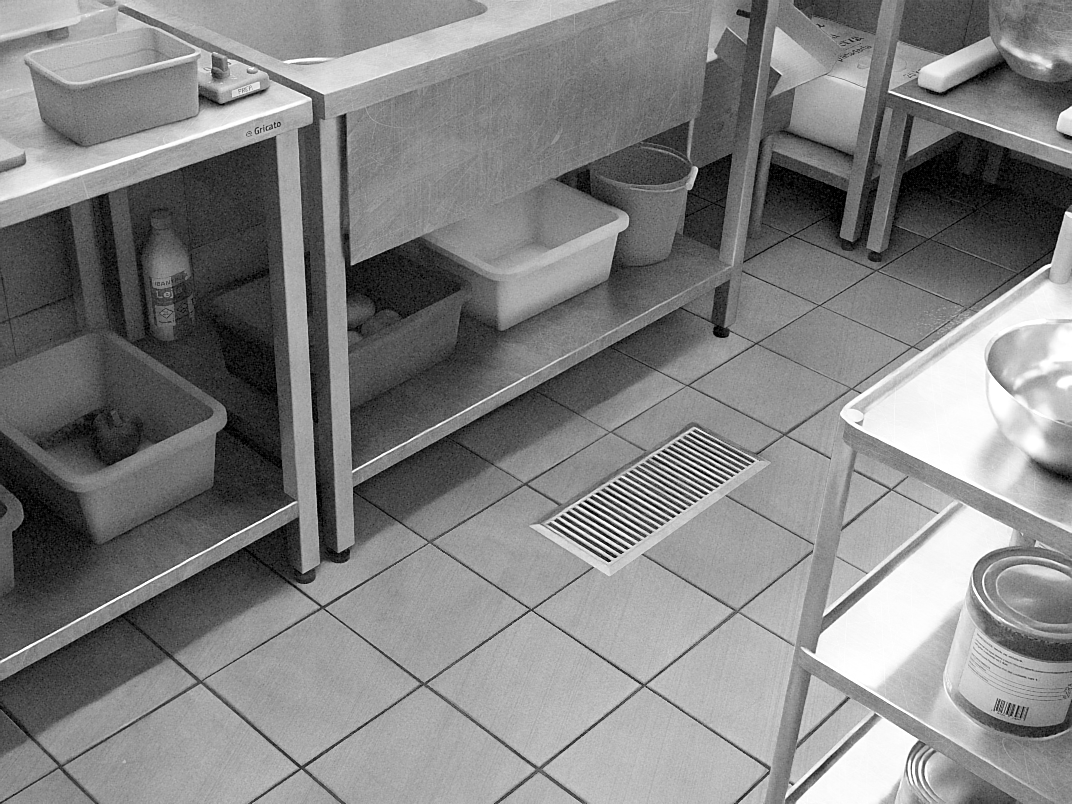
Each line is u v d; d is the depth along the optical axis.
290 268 2.184
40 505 2.385
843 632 1.726
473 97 2.309
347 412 2.420
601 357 3.205
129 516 2.322
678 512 2.749
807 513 2.767
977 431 1.523
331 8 2.674
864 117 3.486
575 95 2.508
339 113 2.093
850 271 3.590
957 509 1.929
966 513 1.930
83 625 2.175
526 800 2.158
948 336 1.649
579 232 3.127
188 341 2.827
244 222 3.009
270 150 2.079
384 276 2.895
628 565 2.616
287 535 2.494
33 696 2.289
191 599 2.491
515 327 2.924
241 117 1.976
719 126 3.317
